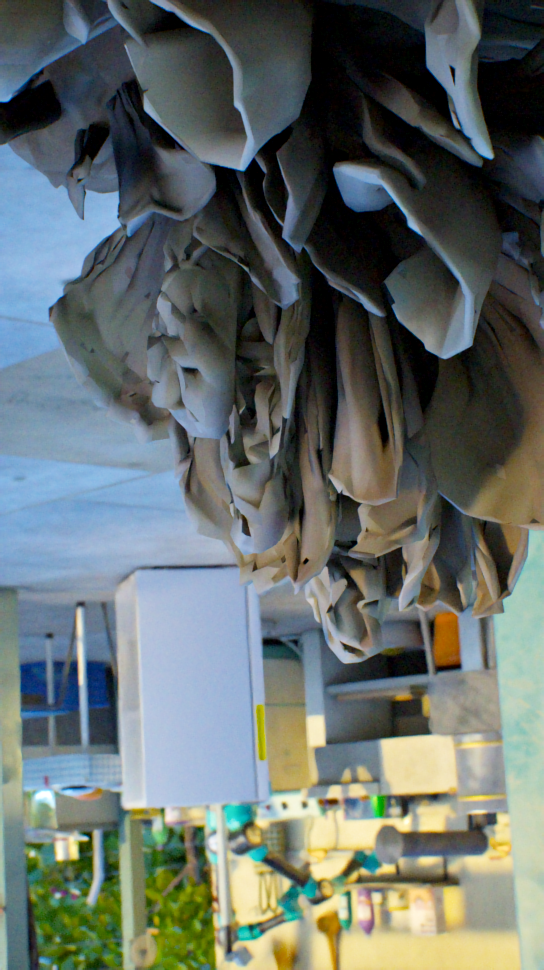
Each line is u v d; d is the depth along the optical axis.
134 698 6.719
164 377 0.149
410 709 9.437
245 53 0.110
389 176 0.112
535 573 1.031
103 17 0.132
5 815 6.870
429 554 0.136
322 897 8.591
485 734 5.443
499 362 0.137
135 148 0.153
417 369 0.143
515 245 0.123
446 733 5.527
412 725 9.417
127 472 4.863
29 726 10.489
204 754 6.587
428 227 0.111
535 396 0.134
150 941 10.444
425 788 8.579
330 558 0.145
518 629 1.033
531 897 1.010
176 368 0.147
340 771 9.055
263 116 0.114
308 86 0.120
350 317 0.135
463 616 8.567
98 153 0.170
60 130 0.171
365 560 0.143
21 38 0.126
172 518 5.639
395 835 5.139
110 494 5.176
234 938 8.893
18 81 0.131
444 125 0.110
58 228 2.855
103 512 5.463
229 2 0.112
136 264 0.171
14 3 0.125
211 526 0.165
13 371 3.733
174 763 6.556
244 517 0.144
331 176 0.139
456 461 0.135
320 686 9.206
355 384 0.134
